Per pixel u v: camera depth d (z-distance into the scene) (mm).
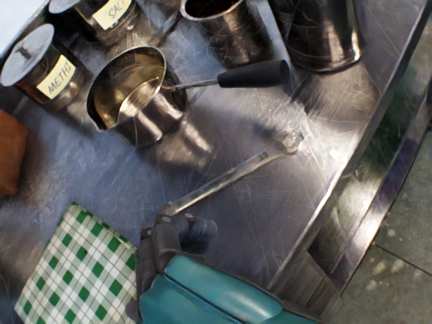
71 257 415
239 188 372
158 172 426
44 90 528
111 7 540
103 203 441
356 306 1007
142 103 489
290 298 395
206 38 420
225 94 436
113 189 444
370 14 401
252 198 361
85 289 388
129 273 372
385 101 362
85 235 420
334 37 339
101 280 383
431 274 947
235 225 356
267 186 360
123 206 426
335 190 339
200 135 424
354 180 686
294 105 389
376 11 399
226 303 161
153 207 407
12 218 511
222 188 381
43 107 569
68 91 555
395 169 966
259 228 344
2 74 529
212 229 233
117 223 418
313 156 354
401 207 1078
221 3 448
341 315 1014
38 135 573
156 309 177
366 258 1059
